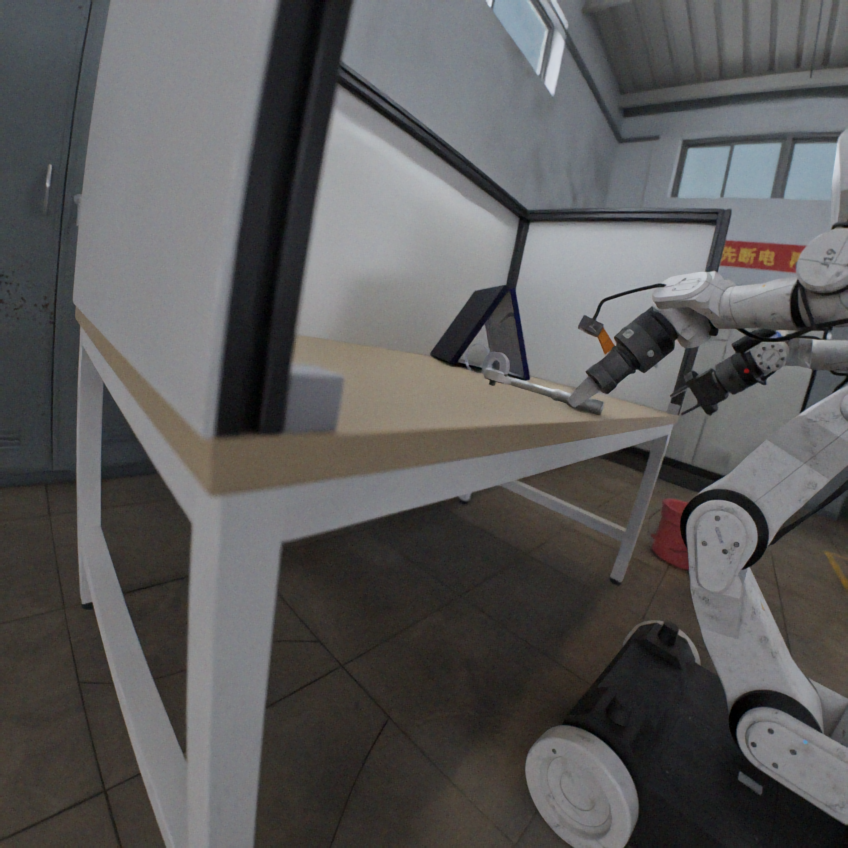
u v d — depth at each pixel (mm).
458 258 1612
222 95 183
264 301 205
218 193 181
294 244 199
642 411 1151
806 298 455
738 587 610
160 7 307
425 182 1376
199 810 277
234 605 240
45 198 1085
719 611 642
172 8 274
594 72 4131
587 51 3913
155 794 400
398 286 1417
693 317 654
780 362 813
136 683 526
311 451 242
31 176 1070
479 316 1272
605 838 562
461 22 2588
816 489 568
